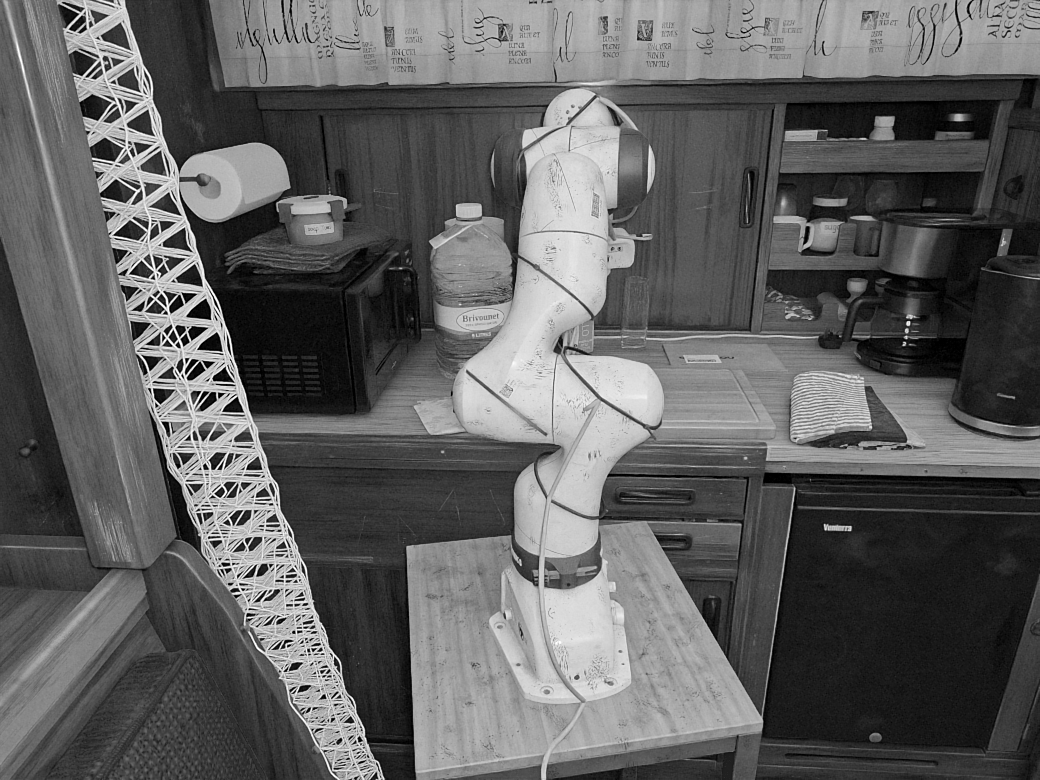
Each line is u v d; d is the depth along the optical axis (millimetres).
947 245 1427
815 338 1761
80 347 568
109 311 585
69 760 566
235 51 1424
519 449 1281
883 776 1533
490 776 844
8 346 1238
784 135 1654
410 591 1112
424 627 1039
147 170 1255
